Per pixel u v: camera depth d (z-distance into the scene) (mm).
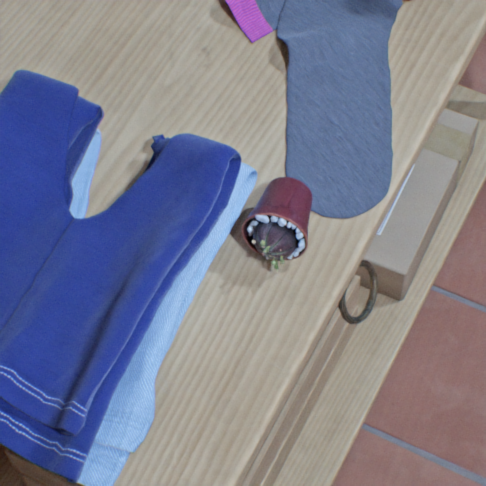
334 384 1653
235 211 1023
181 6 1145
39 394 940
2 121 1031
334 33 1106
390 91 1084
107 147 1070
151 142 1070
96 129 1058
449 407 1790
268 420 940
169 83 1101
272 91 1092
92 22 1141
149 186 1011
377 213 1025
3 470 1615
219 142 1005
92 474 917
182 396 950
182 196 995
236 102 1088
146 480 918
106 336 929
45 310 966
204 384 955
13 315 972
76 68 1115
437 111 1077
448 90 1087
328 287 992
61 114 1040
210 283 999
